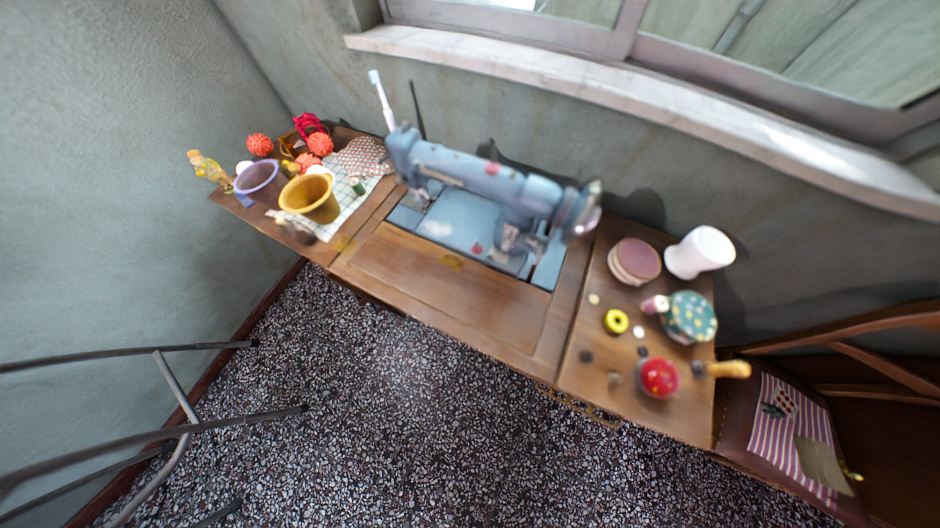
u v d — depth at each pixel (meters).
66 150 0.454
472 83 0.500
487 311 0.462
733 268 0.591
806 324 0.618
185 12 0.528
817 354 0.707
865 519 0.475
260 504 0.767
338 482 0.828
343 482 0.830
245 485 0.792
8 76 0.395
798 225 0.413
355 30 0.495
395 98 0.628
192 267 0.783
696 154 0.413
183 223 0.714
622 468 0.873
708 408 0.359
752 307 0.678
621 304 0.453
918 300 0.410
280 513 0.759
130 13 0.461
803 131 0.352
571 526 0.778
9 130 0.408
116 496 0.749
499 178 0.370
